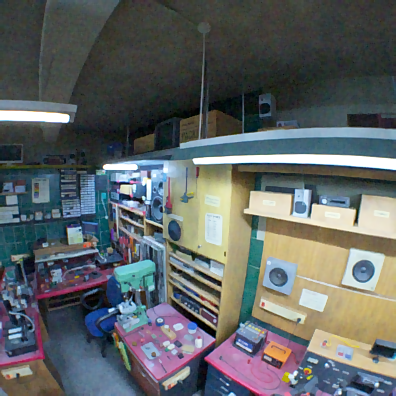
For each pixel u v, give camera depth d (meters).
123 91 1.495
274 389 0.823
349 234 0.988
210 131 1.249
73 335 1.929
